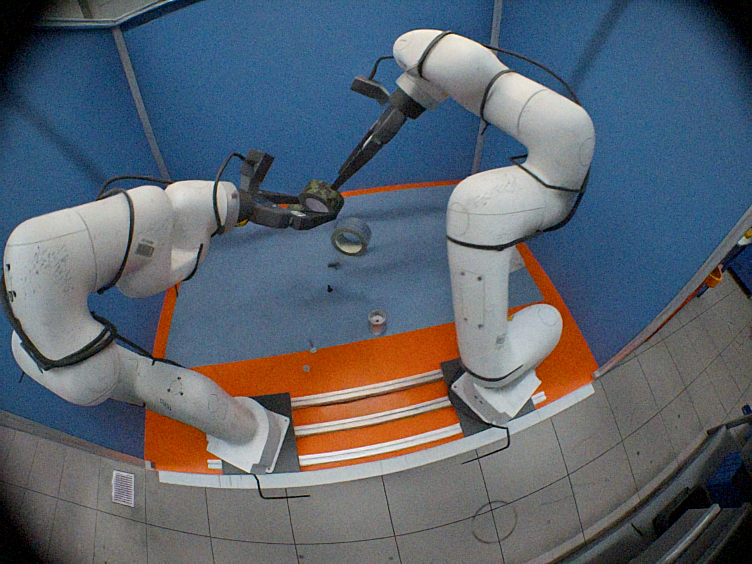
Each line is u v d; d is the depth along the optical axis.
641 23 0.226
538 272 0.826
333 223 0.960
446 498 1.033
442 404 0.570
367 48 0.667
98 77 0.343
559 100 0.204
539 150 0.242
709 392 1.097
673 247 0.350
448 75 0.255
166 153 0.730
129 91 0.486
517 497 0.996
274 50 0.602
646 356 1.384
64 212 0.119
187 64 0.532
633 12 0.226
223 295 0.773
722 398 1.035
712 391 1.095
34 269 0.090
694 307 1.611
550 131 0.216
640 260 0.447
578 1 0.318
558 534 0.825
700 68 0.175
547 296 0.767
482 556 0.822
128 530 0.716
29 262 0.087
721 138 0.190
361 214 0.988
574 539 0.786
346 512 0.997
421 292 0.778
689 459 0.862
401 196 1.058
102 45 0.318
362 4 0.541
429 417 0.572
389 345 0.682
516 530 0.885
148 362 0.319
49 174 0.268
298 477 0.487
